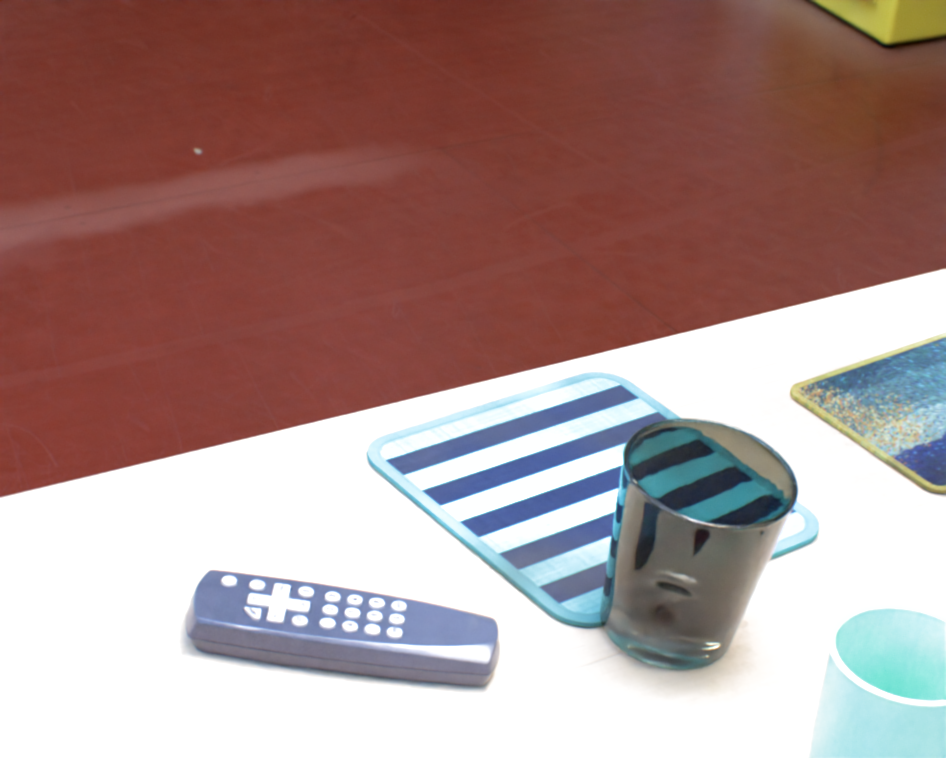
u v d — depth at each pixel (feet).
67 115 11.829
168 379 9.833
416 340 10.345
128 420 9.533
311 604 3.896
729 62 13.397
